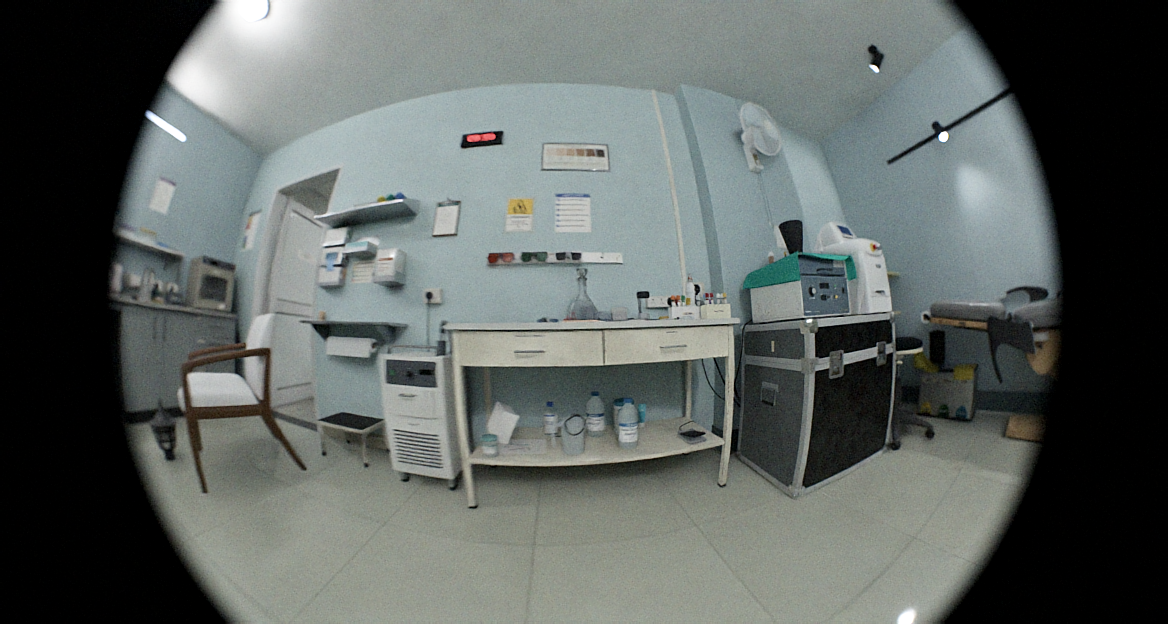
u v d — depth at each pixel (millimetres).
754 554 534
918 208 1040
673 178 1682
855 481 678
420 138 1585
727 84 1598
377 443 1313
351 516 621
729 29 1077
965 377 561
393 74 1301
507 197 1584
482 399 1436
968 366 563
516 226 1567
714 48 1274
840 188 1871
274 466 671
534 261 1537
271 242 1446
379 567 436
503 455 1007
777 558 479
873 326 828
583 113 1713
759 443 1085
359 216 1375
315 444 1080
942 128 560
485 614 382
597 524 850
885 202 1370
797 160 1895
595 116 1718
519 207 1583
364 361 1380
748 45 1165
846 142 1634
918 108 726
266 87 753
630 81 1718
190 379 335
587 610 428
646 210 1654
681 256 1615
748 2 822
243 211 1333
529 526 827
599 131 1702
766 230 1568
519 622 373
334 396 1320
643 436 1222
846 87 1165
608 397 1501
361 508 695
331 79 1077
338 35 757
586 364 1019
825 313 913
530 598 465
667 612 395
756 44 1134
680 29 1168
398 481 994
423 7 843
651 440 1160
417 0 777
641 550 676
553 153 1641
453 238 1525
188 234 662
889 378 797
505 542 715
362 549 481
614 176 1664
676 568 563
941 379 760
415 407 1013
